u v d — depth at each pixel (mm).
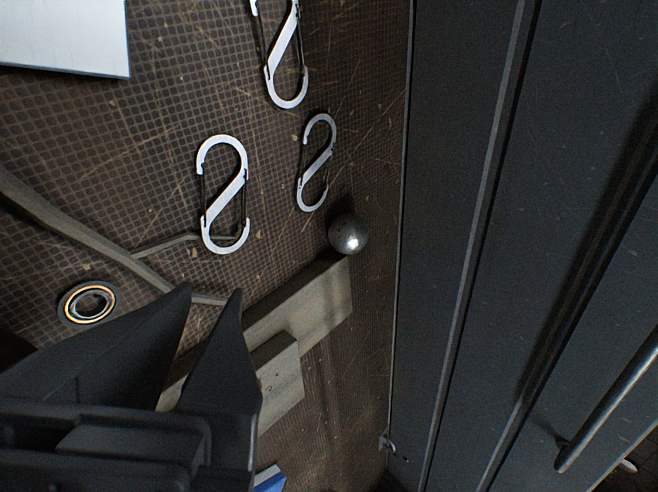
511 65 297
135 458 73
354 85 317
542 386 433
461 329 494
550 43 269
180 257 260
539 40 273
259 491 443
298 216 331
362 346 545
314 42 269
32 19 151
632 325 321
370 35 307
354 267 438
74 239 197
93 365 98
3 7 144
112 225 217
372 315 528
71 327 217
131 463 70
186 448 76
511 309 411
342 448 658
